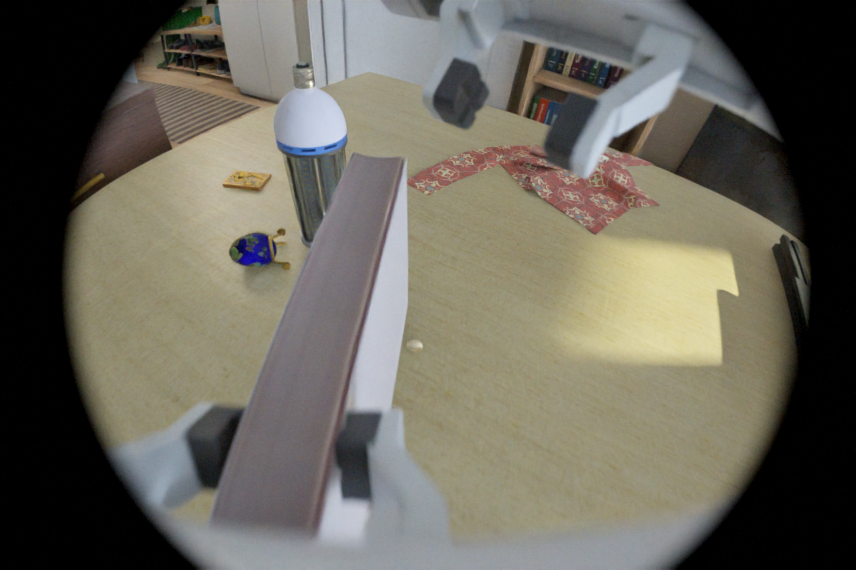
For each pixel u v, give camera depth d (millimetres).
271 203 442
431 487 58
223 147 532
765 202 923
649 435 281
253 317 320
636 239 480
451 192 505
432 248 416
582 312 372
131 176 458
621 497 243
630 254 454
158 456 65
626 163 655
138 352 277
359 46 1327
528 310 365
